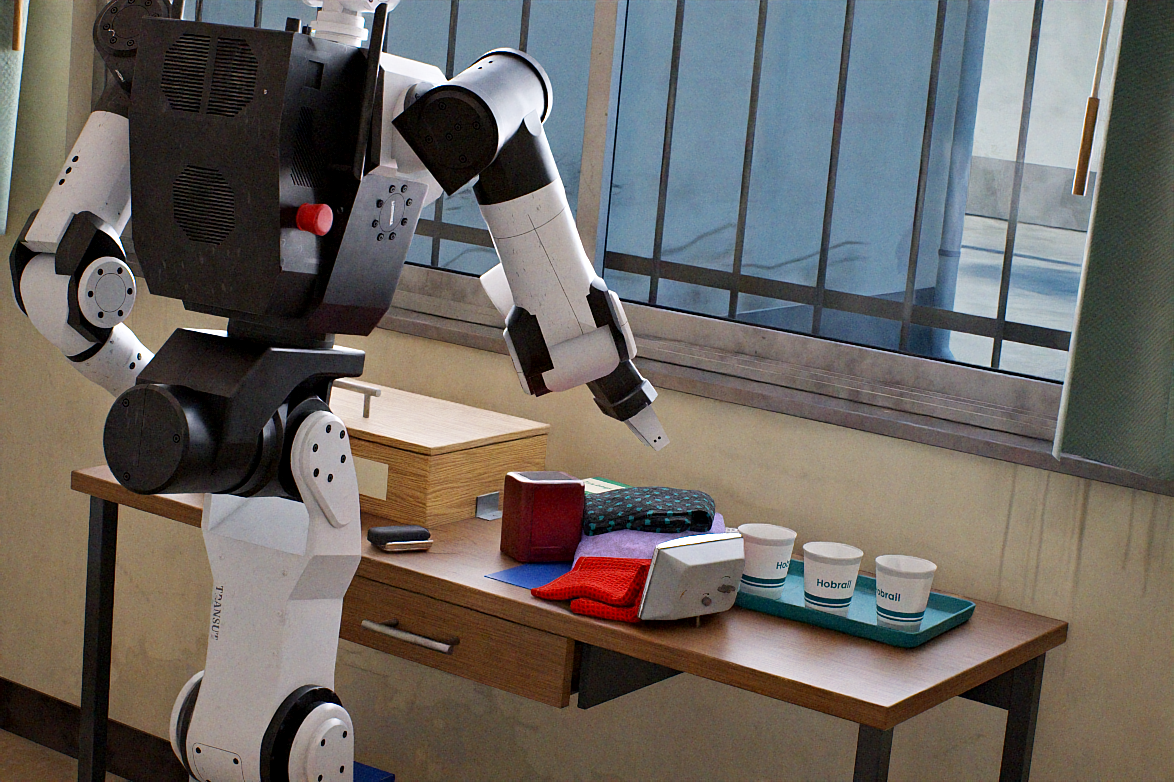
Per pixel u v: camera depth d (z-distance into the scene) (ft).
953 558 9.827
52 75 12.912
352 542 8.024
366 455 9.835
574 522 9.301
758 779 10.538
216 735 7.977
